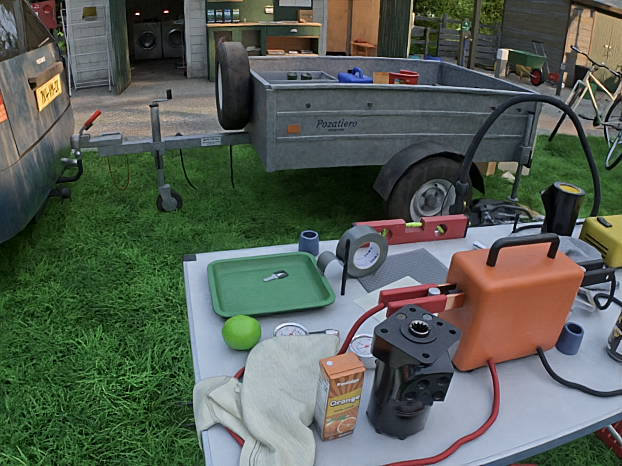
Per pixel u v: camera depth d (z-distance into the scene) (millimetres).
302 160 2180
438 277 894
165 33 9326
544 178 3299
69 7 5929
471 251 646
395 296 618
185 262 937
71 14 6000
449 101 2158
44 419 1389
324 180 3124
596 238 936
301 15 6568
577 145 4362
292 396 598
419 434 576
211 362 695
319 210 2729
